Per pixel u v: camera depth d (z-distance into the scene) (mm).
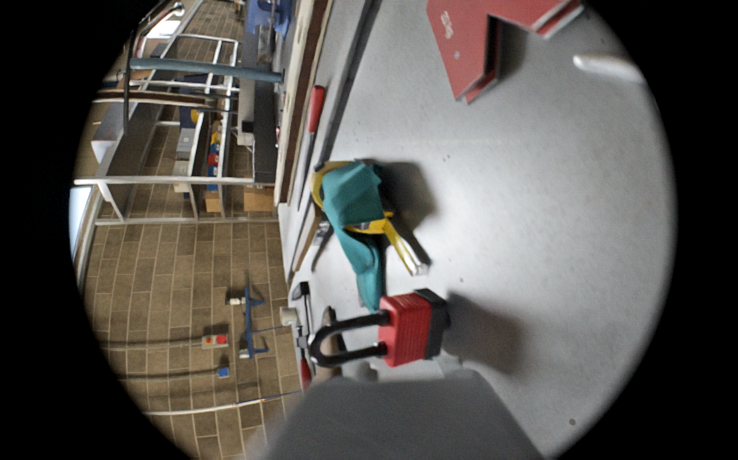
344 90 535
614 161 115
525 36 154
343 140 459
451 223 222
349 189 285
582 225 131
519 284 165
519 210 166
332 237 522
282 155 840
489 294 187
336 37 494
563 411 132
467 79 181
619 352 109
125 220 2501
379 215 285
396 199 302
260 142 1332
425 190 253
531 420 150
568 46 130
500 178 178
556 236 144
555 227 144
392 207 301
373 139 353
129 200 2653
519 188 165
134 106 2645
